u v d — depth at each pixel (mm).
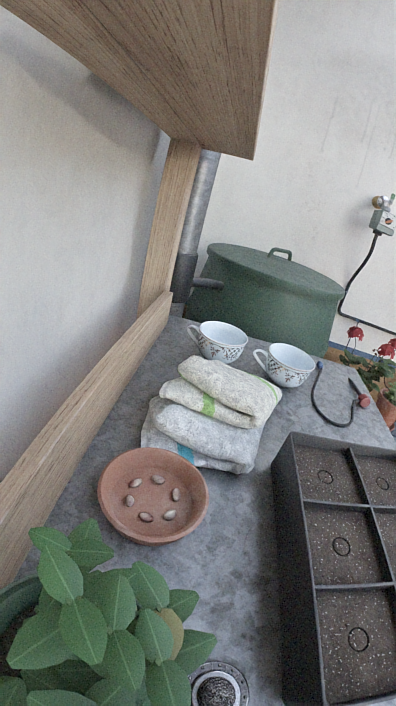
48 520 197
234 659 134
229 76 151
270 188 1054
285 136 942
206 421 306
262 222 1126
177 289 644
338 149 929
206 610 166
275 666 131
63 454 214
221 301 801
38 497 177
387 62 699
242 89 169
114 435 303
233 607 171
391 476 278
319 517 219
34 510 172
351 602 150
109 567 180
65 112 201
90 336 458
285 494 248
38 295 279
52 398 372
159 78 173
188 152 423
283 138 947
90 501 227
